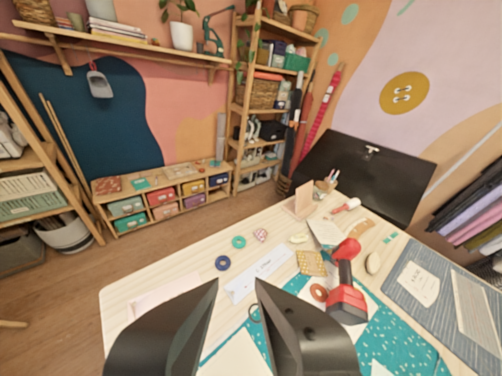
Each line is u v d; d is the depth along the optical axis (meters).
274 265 0.607
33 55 0.941
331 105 1.931
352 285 0.481
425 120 1.397
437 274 0.679
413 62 1.357
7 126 0.919
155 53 1.245
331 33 1.733
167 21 1.188
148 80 1.308
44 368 0.912
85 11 0.963
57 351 0.967
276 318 0.077
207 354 0.401
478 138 1.220
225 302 0.493
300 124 2.075
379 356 0.446
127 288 0.485
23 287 1.177
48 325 1.046
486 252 1.057
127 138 1.441
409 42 1.344
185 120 1.653
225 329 0.444
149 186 1.478
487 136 1.045
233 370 0.386
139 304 0.458
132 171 1.620
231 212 2.056
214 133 1.936
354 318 0.424
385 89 1.534
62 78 1.048
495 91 1.116
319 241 0.671
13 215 1.025
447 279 0.667
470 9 1.102
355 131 1.818
